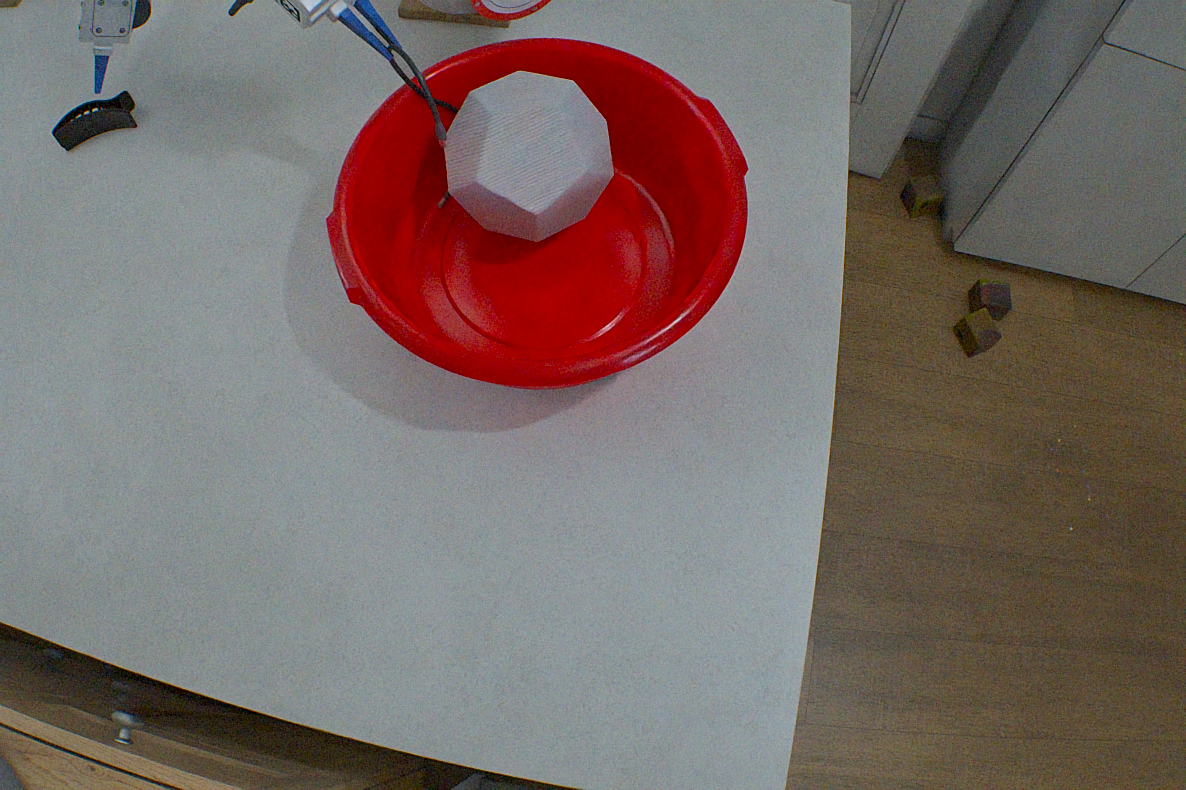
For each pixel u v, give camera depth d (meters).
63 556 0.778
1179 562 1.615
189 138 0.966
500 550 0.799
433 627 0.771
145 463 0.817
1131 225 1.565
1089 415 1.736
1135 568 1.610
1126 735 1.480
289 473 0.819
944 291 1.835
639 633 0.774
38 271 0.897
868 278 1.839
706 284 0.747
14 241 0.912
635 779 0.726
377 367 0.862
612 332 0.880
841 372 1.756
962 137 1.805
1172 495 1.671
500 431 0.841
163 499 0.805
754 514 0.817
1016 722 1.497
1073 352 1.791
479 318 0.880
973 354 1.758
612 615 0.780
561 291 0.894
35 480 0.805
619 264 0.907
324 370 0.860
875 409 1.729
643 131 0.902
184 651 0.751
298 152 0.958
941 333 1.797
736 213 0.774
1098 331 1.814
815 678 1.531
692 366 0.871
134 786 0.666
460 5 1.007
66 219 0.923
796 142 0.978
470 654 0.763
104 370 0.853
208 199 0.934
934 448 1.701
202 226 0.920
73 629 0.751
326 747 1.250
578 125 0.793
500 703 0.748
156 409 0.839
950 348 1.784
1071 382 1.764
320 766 1.010
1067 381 1.765
